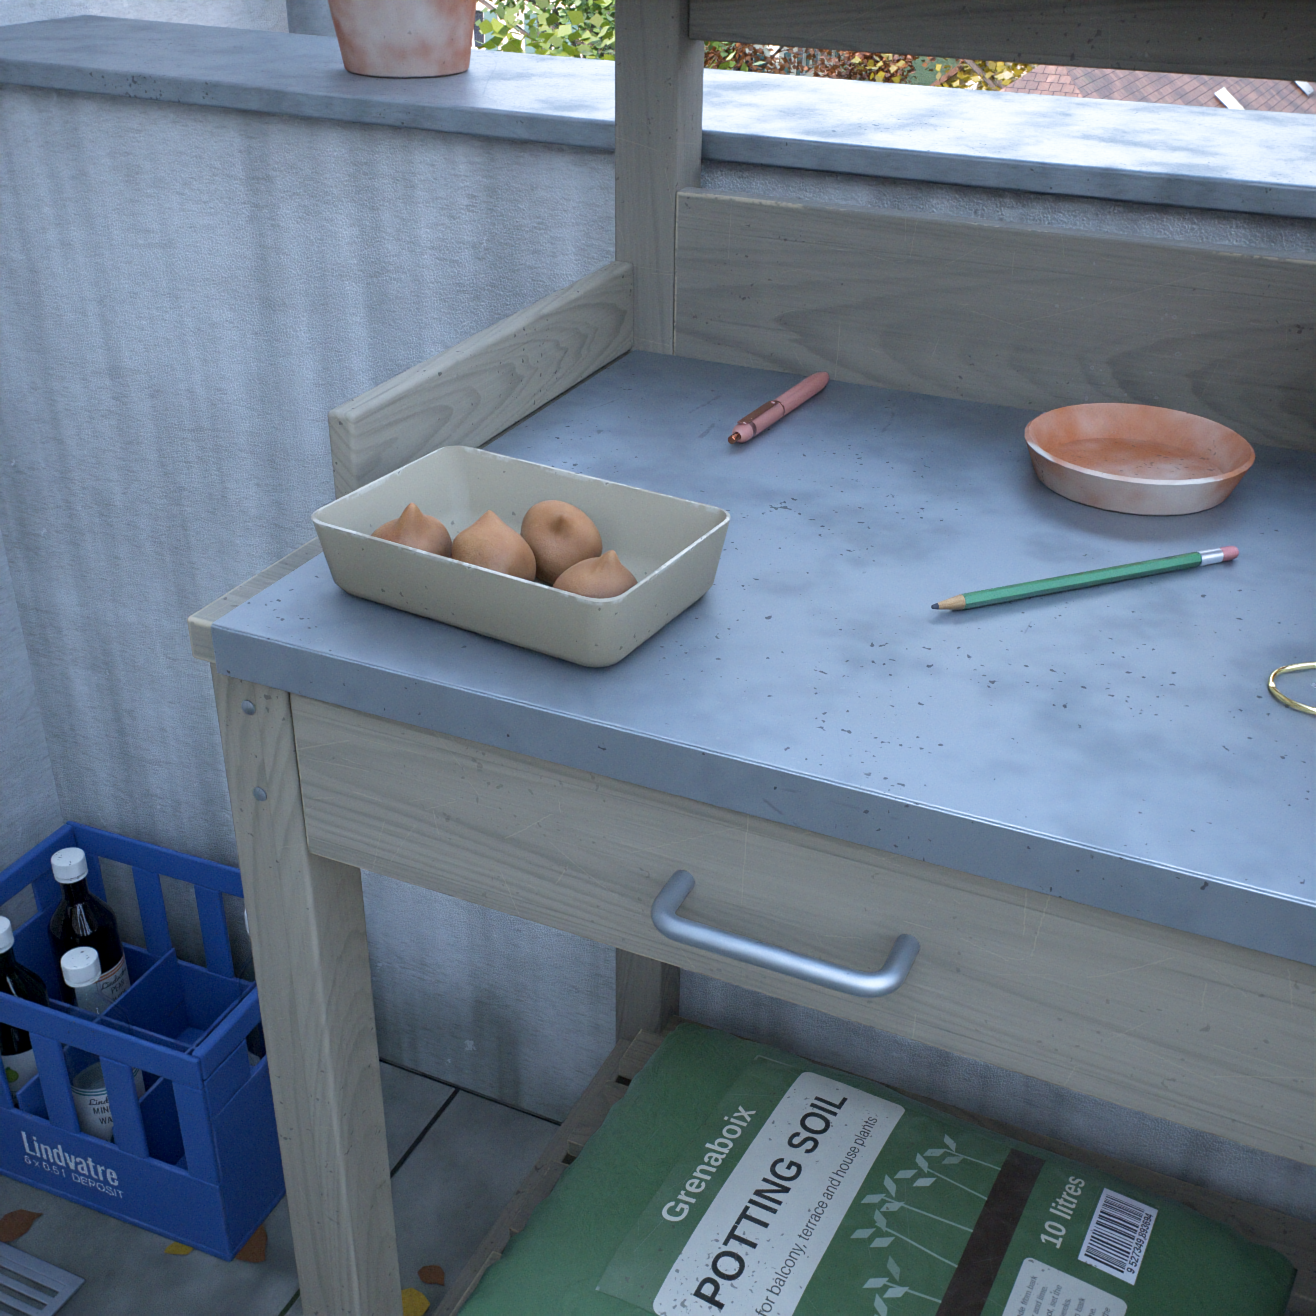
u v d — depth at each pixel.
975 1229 1.049
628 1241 1.041
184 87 1.192
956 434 0.931
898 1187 1.078
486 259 1.175
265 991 0.831
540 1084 1.576
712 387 1.001
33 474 1.491
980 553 0.782
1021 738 0.627
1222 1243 1.067
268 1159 1.457
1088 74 23.617
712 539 0.709
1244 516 0.827
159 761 1.603
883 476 0.871
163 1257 1.439
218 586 1.453
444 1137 1.569
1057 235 0.918
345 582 0.722
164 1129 1.491
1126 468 0.870
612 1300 1.009
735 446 0.909
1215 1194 1.215
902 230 0.956
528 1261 1.050
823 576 0.757
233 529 1.412
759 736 0.625
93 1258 1.437
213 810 1.602
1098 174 0.941
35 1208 1.487
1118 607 0.731
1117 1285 1.015
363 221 1.207
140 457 1.421
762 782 0.612
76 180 1.309
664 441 0.915
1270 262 0.876
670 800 0.648
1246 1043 0.582
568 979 1.490
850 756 0.613
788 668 0.675
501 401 0.913
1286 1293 1.073
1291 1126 0.589
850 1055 1.379
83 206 1.318
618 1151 1.127
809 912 0.643
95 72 1.221
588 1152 1.144
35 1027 1.381
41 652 1.605
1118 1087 0.616
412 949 1.567
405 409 0.819
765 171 1.053
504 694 0.652
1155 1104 0.612
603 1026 1.498
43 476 1.486
